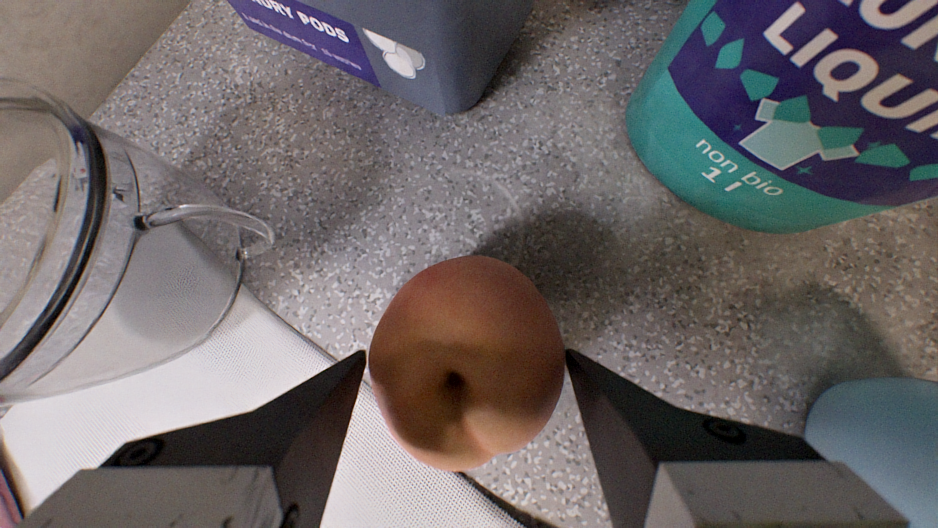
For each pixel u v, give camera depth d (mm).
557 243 186
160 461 70
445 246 191
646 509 72
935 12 74
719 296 173
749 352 167
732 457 71
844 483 64
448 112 208
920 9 75
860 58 87
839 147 106
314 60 224
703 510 59
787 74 101
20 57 204
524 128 202
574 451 164
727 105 123
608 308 177
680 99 140
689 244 180
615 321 175
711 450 73
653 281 178
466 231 191
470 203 195
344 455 171
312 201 203
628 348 172
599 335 174
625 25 211
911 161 99
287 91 221
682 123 145
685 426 80
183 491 62
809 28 91
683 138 150
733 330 170
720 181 150
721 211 168
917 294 166
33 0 197
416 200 198
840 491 62
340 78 220
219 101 224
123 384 188
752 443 75
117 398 186
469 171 199
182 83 229
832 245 174
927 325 163
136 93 230
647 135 171
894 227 174
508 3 168
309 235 199
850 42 86
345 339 184
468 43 150
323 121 214
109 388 188
